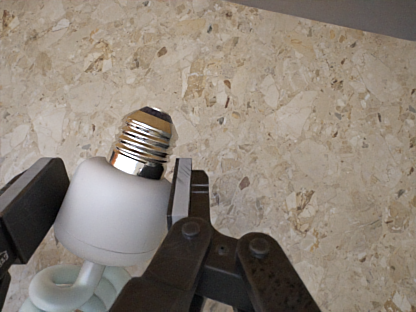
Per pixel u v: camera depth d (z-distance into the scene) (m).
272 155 0.229
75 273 0.124
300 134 0.234
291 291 0.058
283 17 0.267
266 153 0.229
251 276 0.061
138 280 0.055
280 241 0.210
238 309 0.073
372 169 0.226
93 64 0.250
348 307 0.198
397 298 0.200
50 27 0.261
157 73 0.249
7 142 0.229
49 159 0.105
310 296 0.057
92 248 0.092
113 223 0.093
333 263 0.206
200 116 0.238
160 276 0.060
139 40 0.258
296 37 0.261
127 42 0.257
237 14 0.267
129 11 0.267
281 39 0.260
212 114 0.238
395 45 0.260
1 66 0.249
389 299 0.200
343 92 0.246
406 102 0.243
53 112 0.237
